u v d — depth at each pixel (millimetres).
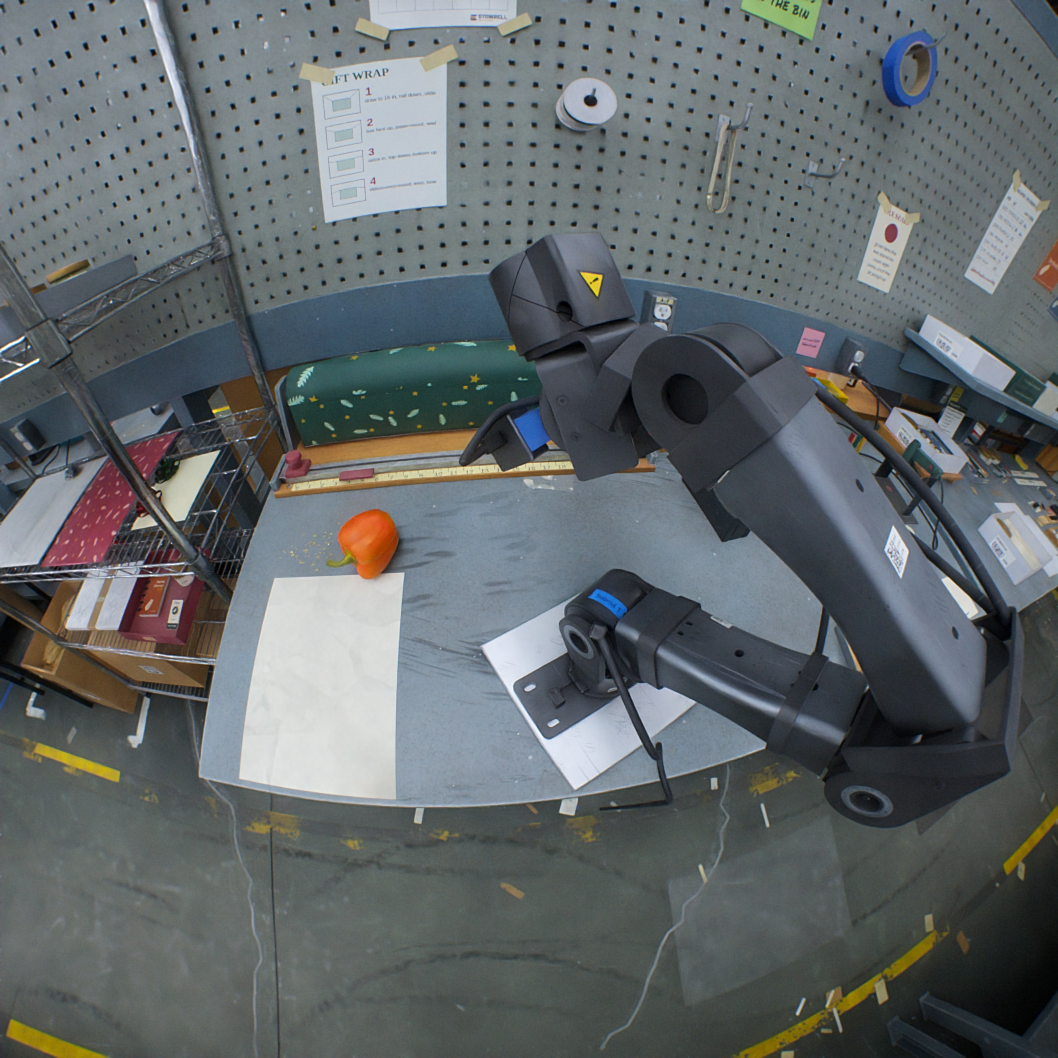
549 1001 623
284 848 873
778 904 766
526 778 375
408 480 633
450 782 368
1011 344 615
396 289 607
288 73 246
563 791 367
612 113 334
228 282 478
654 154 432
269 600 491
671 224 543
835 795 160
